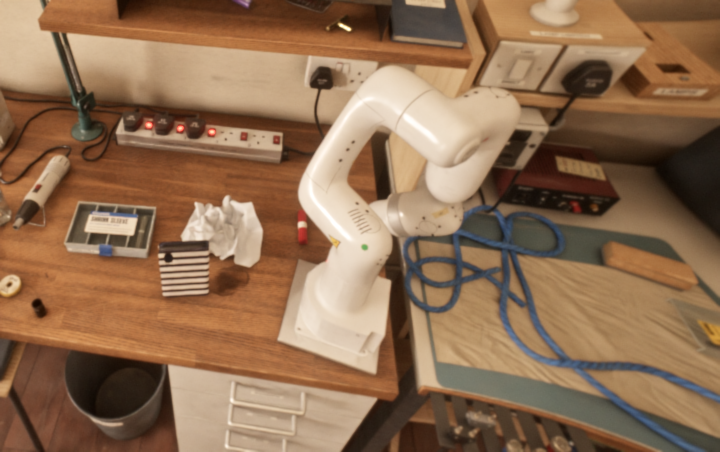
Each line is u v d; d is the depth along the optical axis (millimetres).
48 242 1056
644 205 1130
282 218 1098
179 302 964
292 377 872
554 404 850
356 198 775
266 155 1195
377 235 729
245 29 795
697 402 879
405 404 997
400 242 1066
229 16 821
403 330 1384
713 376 907
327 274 831
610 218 1104
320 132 1240
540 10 811
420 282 994
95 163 1208
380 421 1115
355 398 912
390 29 784
